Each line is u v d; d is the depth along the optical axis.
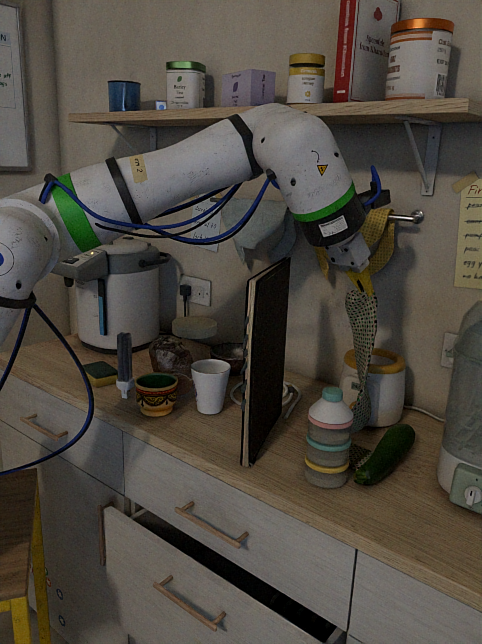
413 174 1.107
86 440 1.213
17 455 1.448
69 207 0.818
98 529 1.182
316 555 0.849
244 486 0.915
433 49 0.921
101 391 1.234
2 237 0.648
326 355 1.328
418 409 1.185
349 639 0.840
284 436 1.061
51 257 0.782
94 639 1.378
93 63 1.653
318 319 1.322
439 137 1.055
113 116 1.347
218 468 0.948
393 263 1.172
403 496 0.883
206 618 0.918
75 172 0.844
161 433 1.057
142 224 0.876
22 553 0.943
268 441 1.040
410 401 1.210
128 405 1.170
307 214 0.807
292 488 0.894
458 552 0.759
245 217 0.841
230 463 0.961
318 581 0.857
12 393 1.395
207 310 1.554
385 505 0.858
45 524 1.424
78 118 1.435
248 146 0.842
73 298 1.972
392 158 1.128
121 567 1.120
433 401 1.176
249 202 1.302
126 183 0.832
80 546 1.328
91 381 1.265
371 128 1.143
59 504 1.353
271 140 0.764
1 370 1.409
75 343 1.540
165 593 0.970
